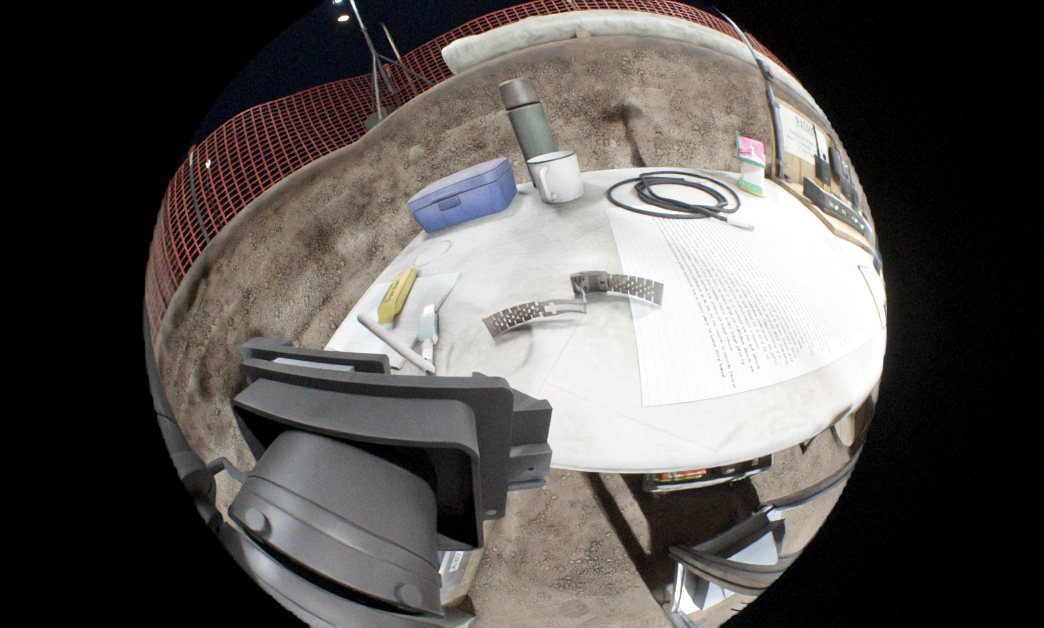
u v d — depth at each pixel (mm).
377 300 346
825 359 61
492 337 213
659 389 130
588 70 589
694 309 158
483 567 498
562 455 128
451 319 250
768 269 145
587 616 253
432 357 212
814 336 79
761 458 352
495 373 184
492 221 418
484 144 1016
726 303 148
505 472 72
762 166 185
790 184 209
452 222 475
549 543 532
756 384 97
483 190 407
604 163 883
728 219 207
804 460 229
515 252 306
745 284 150
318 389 53
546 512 622
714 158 653
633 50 426
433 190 423
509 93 323
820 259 104
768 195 232
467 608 347
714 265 179
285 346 69
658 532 431
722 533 256
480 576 469
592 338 177
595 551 464
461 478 69
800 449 280
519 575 455
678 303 168
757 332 118
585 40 462
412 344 238
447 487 69
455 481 69
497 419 67
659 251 219
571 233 298
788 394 77
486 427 66
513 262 290
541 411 98
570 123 804
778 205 202
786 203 198
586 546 488
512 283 259
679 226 239
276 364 53
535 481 100
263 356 60
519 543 555
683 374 130
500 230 375
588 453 122
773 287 131
